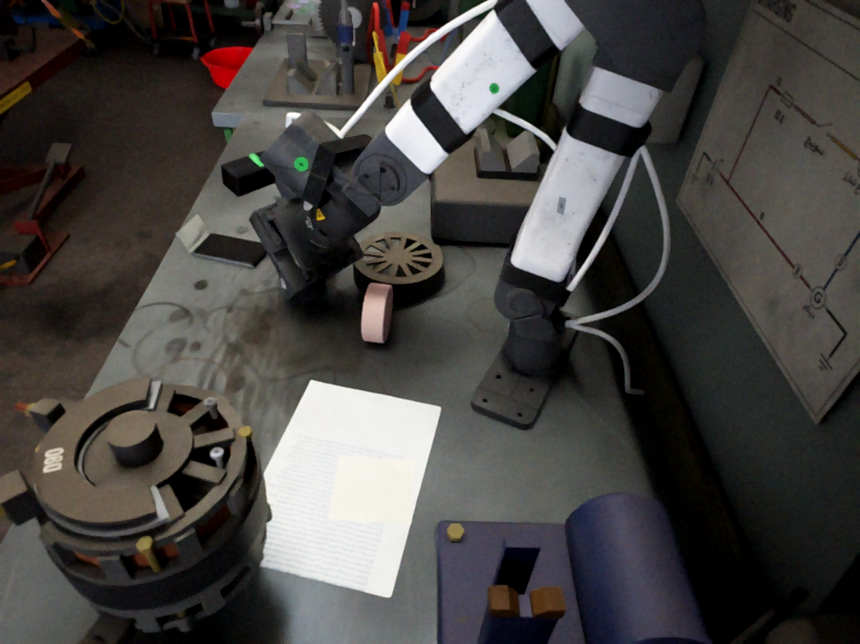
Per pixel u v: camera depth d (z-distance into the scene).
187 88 3.510
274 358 0.682
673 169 0.649
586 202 0.527
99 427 0.369
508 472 0.584
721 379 0.536
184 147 2.956
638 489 0.578
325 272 0.688
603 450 0.611
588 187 0.518
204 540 0.357
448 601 0.458
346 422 0.618
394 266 0.773
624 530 0.422
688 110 0.620
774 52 0.468
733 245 0.515
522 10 0.437
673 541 0.428
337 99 1.279
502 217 0.840
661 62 0.423
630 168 0.498
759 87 0.486
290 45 1.367
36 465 0.339
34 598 0.473
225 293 0.764
